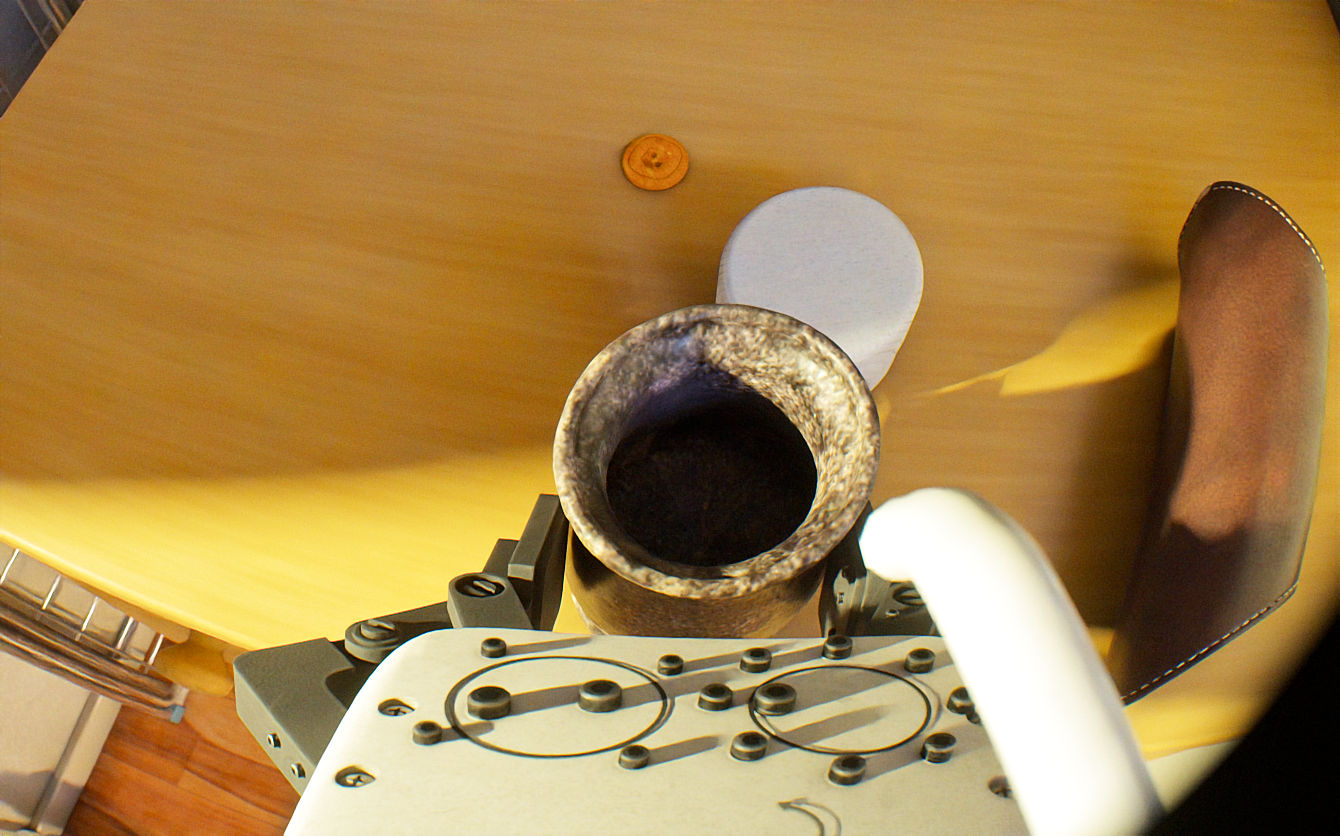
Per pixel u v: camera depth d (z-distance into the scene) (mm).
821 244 263
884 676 108
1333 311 220
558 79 384
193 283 342
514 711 111
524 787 91
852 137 336
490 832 82
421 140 374
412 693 118
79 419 306
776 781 86
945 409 253
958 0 372
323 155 376
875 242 259
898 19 371
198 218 364
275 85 408
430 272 330
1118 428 228
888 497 238
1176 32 331
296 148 381
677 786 88
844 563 169
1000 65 343
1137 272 264
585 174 348
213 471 286
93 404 310
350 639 153
